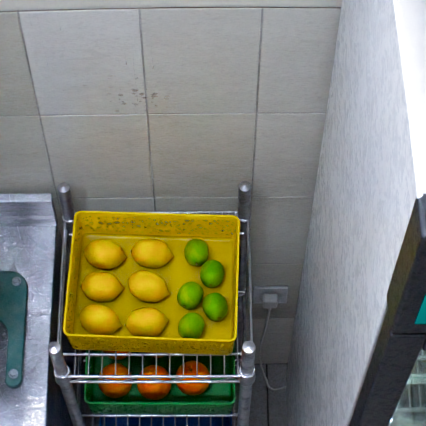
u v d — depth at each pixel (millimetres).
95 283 2195
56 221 2382
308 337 2403
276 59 1957
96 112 2088
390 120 1310
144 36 1897
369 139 1484
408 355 1384
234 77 2000
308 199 2370
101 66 1967
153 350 2175
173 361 2555
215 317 2189
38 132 2142
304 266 2499
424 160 1166
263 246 2547
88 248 2239
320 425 2140
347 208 1727
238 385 3114
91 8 1828
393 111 1288
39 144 2178
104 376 2168
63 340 2478
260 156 2225
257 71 1986
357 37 1584
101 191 2333
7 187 2314
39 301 2298
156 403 2420
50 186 2313
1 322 2263
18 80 1997
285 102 2068
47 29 1875
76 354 2193
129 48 1925
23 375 2219
